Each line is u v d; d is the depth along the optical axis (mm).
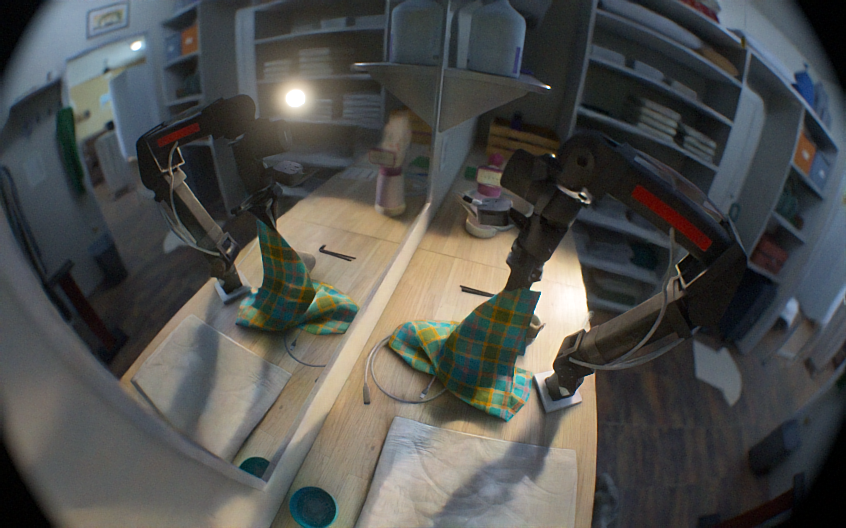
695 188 266
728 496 624
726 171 1183
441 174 994
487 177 793
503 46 618
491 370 543
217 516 186
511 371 544
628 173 273
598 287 1912
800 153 632
